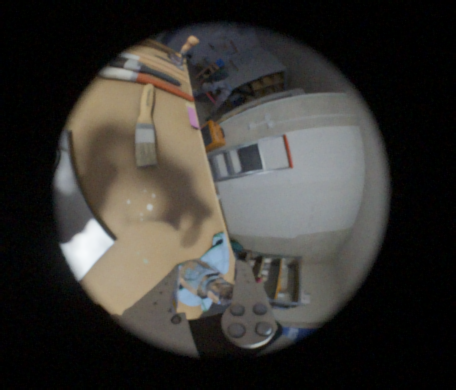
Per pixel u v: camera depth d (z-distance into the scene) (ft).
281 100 1.904
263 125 2.786
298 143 2.277
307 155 2.210
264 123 2.730
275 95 3.636
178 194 0.463
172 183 0.437
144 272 0.206
